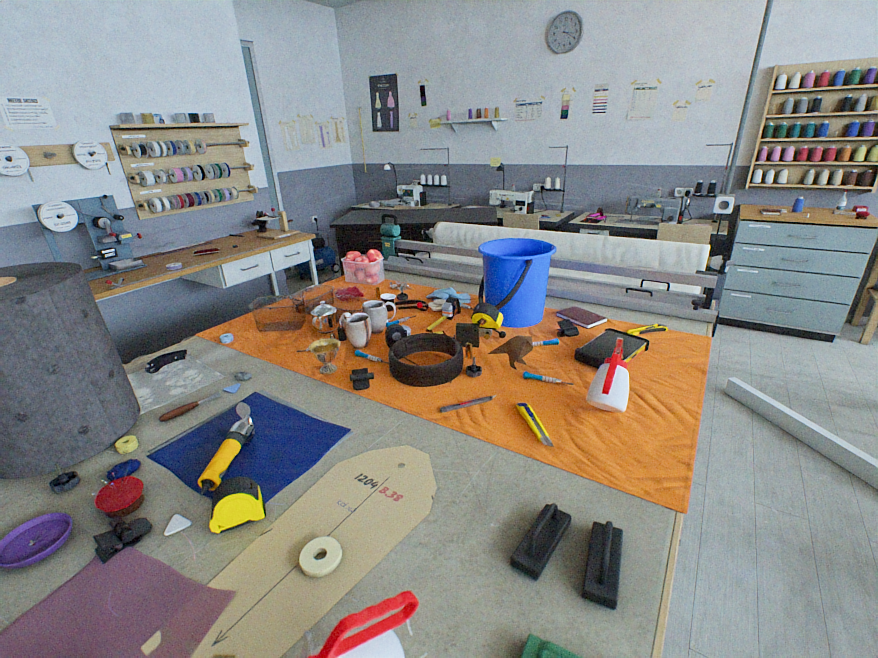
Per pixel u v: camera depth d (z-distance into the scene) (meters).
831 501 1.897
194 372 1.340
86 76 2.347
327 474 0.916
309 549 0.738
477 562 0.718
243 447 1.007
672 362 1.282
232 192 3.051
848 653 1.358
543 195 4.464
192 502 0.861
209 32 2.829
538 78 4.078
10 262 2.236
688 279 1.628
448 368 1.201
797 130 3.190
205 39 2.817
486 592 0.671
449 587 0.681
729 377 2.837
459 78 4.481
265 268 2.881
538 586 0.677
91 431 0.985
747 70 3.273
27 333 0.855
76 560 0.750
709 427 2.386
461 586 0.682
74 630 0.641
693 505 1.908
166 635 0.629
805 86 3.078
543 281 1.500
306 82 4.843
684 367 1.254
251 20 4.187
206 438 1.043
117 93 2.478
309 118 4.969
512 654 0.591
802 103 3.120
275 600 0.671
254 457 0.974
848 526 1.778
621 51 3.653
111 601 0.680
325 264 5.162
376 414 1.106
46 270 0.985
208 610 0.660
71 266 1.005
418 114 4.884
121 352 2.760
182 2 2.664
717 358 3.067
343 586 0.688
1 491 0.907
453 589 0.678
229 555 0.748
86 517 0.836
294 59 4.661
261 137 4.539
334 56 5.095
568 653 0.534
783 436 2.294
